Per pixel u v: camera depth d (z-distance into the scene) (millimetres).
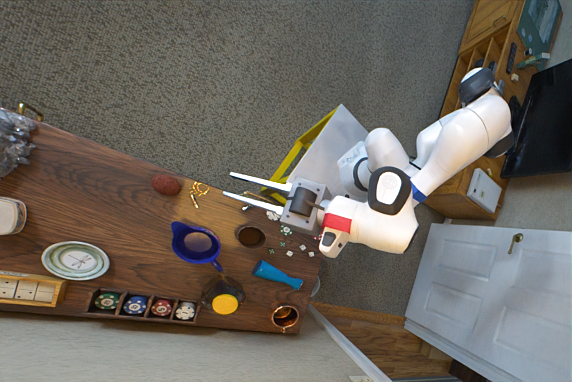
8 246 572
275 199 1425
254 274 851
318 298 1812
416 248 2284
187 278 776
